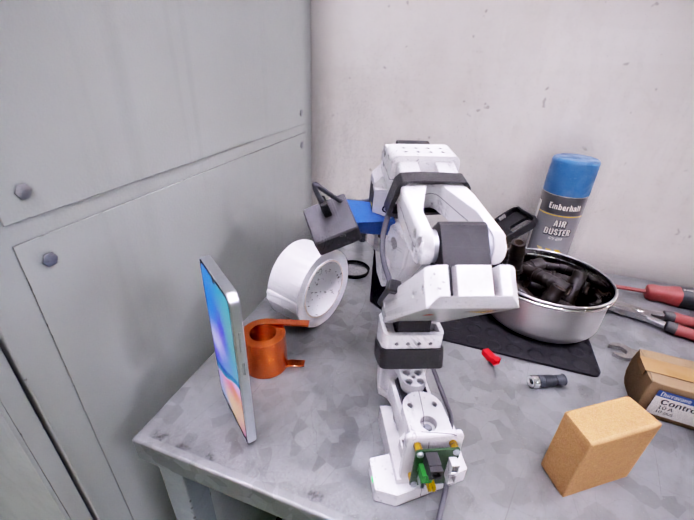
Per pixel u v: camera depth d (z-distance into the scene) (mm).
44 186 283
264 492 313
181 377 485
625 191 599
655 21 500
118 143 335
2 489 393
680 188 573
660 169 570
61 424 336
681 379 376
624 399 320
